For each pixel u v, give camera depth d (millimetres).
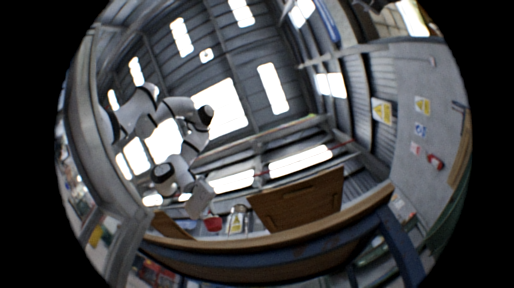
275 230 611
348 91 4299
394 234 131
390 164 2926
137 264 1552
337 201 543
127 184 151
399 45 969
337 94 5246
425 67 631
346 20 1577
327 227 218
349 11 1411
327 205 548
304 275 500
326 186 492
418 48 567
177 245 262
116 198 114
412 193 1574
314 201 526
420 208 1188
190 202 439
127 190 148
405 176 1878
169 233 678
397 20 1701
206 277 542
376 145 3568
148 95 365
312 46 5220
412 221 918
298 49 6923
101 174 93
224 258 244
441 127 657
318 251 202
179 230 632
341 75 3971
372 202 208
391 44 1150
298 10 3838
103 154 106
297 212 551
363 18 1440
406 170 1837
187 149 559
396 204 1868
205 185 411
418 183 1388
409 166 1722
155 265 1584
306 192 498
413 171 1580
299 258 204
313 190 496
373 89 2871
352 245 320
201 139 615
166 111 491
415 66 861
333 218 228
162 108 487
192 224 4437
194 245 259
